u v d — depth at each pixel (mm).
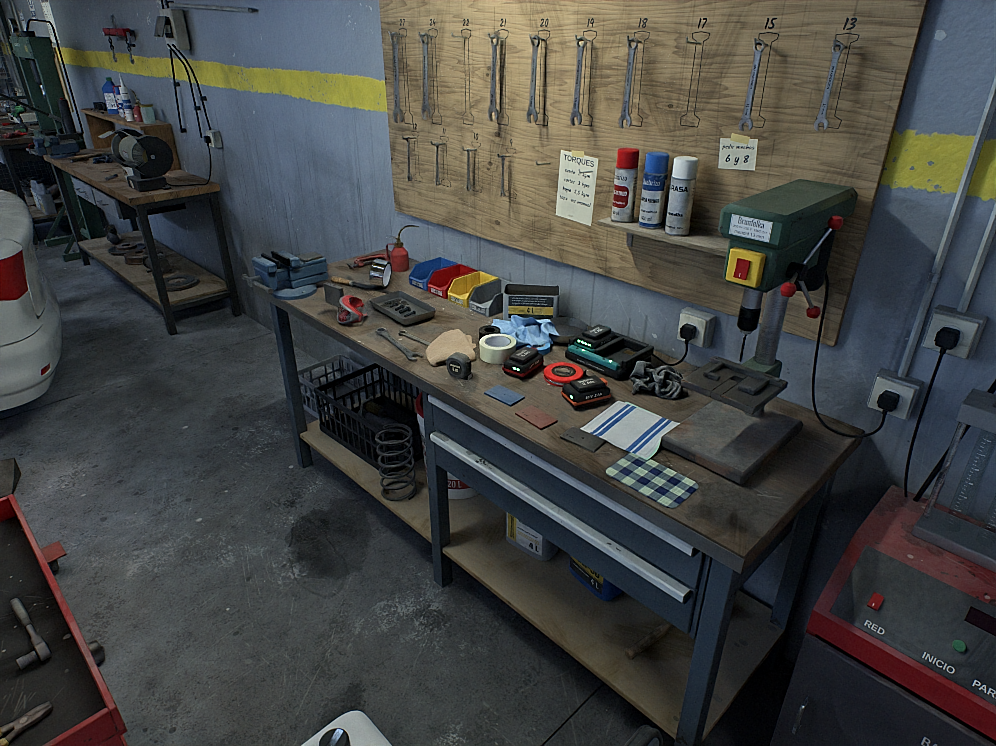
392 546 2559
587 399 1759
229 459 3067
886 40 1354
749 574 1665
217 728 1903
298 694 1999
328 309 2371
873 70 1388
